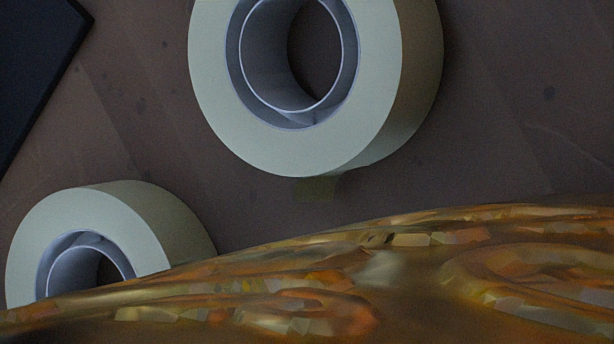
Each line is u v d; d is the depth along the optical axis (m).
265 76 0.337
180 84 0.364
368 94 0.314
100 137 0.379
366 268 0.175
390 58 0.311
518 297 0.154
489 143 0.321
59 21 0.378
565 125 0.312
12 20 0.386
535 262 0.178
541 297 0.155
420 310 0.153
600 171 0.308
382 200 0.337
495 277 0.162
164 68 0.366
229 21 0.331
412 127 0.327
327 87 0.342
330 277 0.163
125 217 0.352
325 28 0.341
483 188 0.323
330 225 0.345
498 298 0.156
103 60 0.376
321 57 0.342
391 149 0.330
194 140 0.363
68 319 0.156
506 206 0.221
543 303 0.153
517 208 0.218
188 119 0.364
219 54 0.334
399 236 0.194
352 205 0.341
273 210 0.353
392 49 0.310
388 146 0.326
